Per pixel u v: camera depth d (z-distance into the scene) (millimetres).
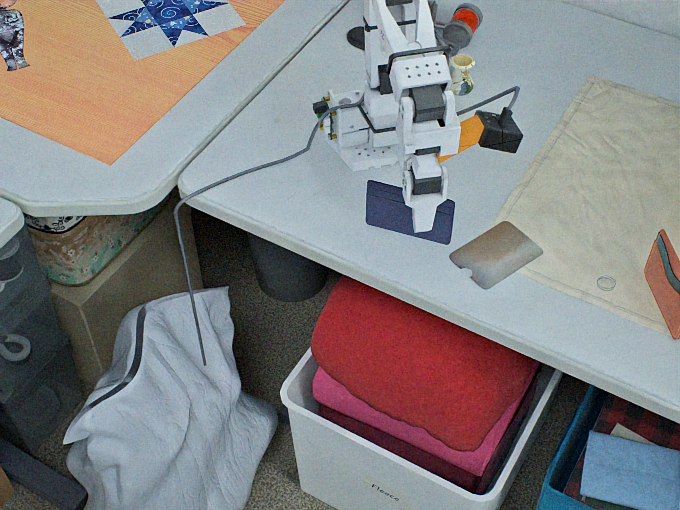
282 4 1392
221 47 1324
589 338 1004
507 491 1657
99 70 1293
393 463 1418
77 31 1350
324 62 1305
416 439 1429
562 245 1086
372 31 1036
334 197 1139
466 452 1383
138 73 1288
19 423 1783
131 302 1748
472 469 1408
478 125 987
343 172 1166
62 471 1718
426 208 1023
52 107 1244
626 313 1024
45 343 1819
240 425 1523
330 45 1329
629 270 1062
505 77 1282
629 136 1204
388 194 1062
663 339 1002
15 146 1200
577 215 1116
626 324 1015
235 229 2095
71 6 1389
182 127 1221
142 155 1188
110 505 1361
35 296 1690
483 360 1280
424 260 1074
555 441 1751
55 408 1757
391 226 1098
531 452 1737
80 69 1295
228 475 1522
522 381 1377
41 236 1537
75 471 1390
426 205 1020
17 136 1212
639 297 1038
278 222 1113
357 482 1537
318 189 1148
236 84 1276
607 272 1061
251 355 1879
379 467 1453
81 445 1370
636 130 1211
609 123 1220
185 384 1345
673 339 1002
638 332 1008
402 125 954
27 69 1295
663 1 1320
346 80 1280
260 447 1583
